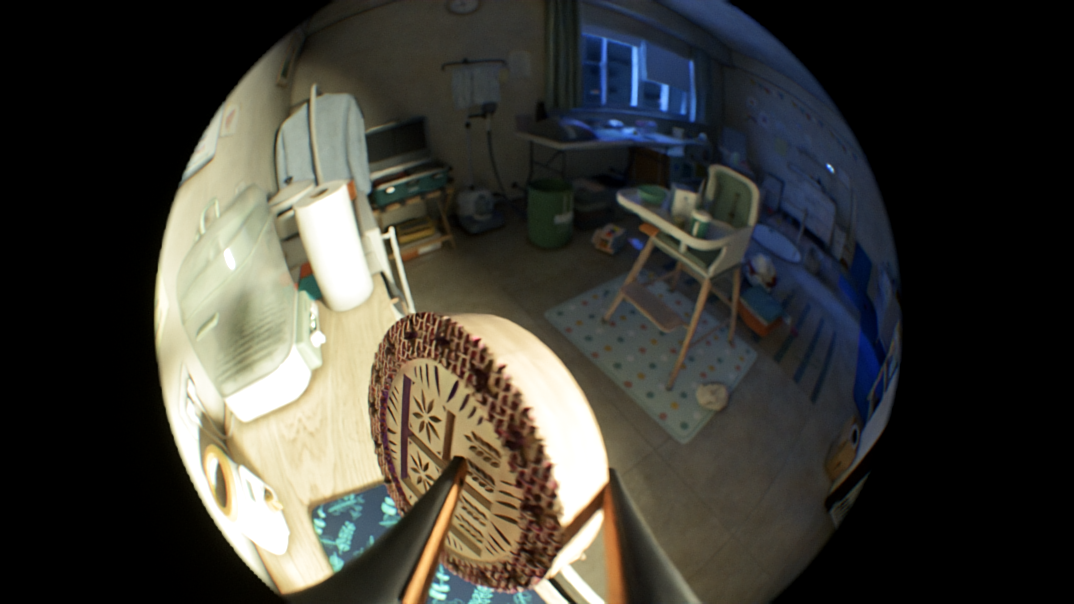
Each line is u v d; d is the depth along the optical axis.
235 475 0.170
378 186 1.935
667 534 0.906
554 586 0.516
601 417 1.334
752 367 1.480
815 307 1.872
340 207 0.450
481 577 0.097
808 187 2.675
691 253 1.231
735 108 3.492
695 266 1.200
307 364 0.419
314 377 0.437
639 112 3.179
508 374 0.084
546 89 2.333
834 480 0.708
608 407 1.370
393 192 1.869
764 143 3.385
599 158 3.267
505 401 0.086
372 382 0.143
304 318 0.442
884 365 0.658
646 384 1.450
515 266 2.173
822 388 1.271
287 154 1.046
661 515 0.974
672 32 2.186
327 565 0.209
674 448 1.193
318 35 0.792
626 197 1.183
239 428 0.329
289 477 0.298
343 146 1.254
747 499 0.932
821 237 2.809
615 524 0.071
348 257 0.506
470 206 2.520
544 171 3.032
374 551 0.051
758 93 2.764
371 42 1.315
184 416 0.128
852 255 2.412
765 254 2.450
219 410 0.326
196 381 0.246
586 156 3.166
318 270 0.489
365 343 0.496
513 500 0.086
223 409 0.348
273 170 1.091
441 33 1.589
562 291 1.970
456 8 1.406
